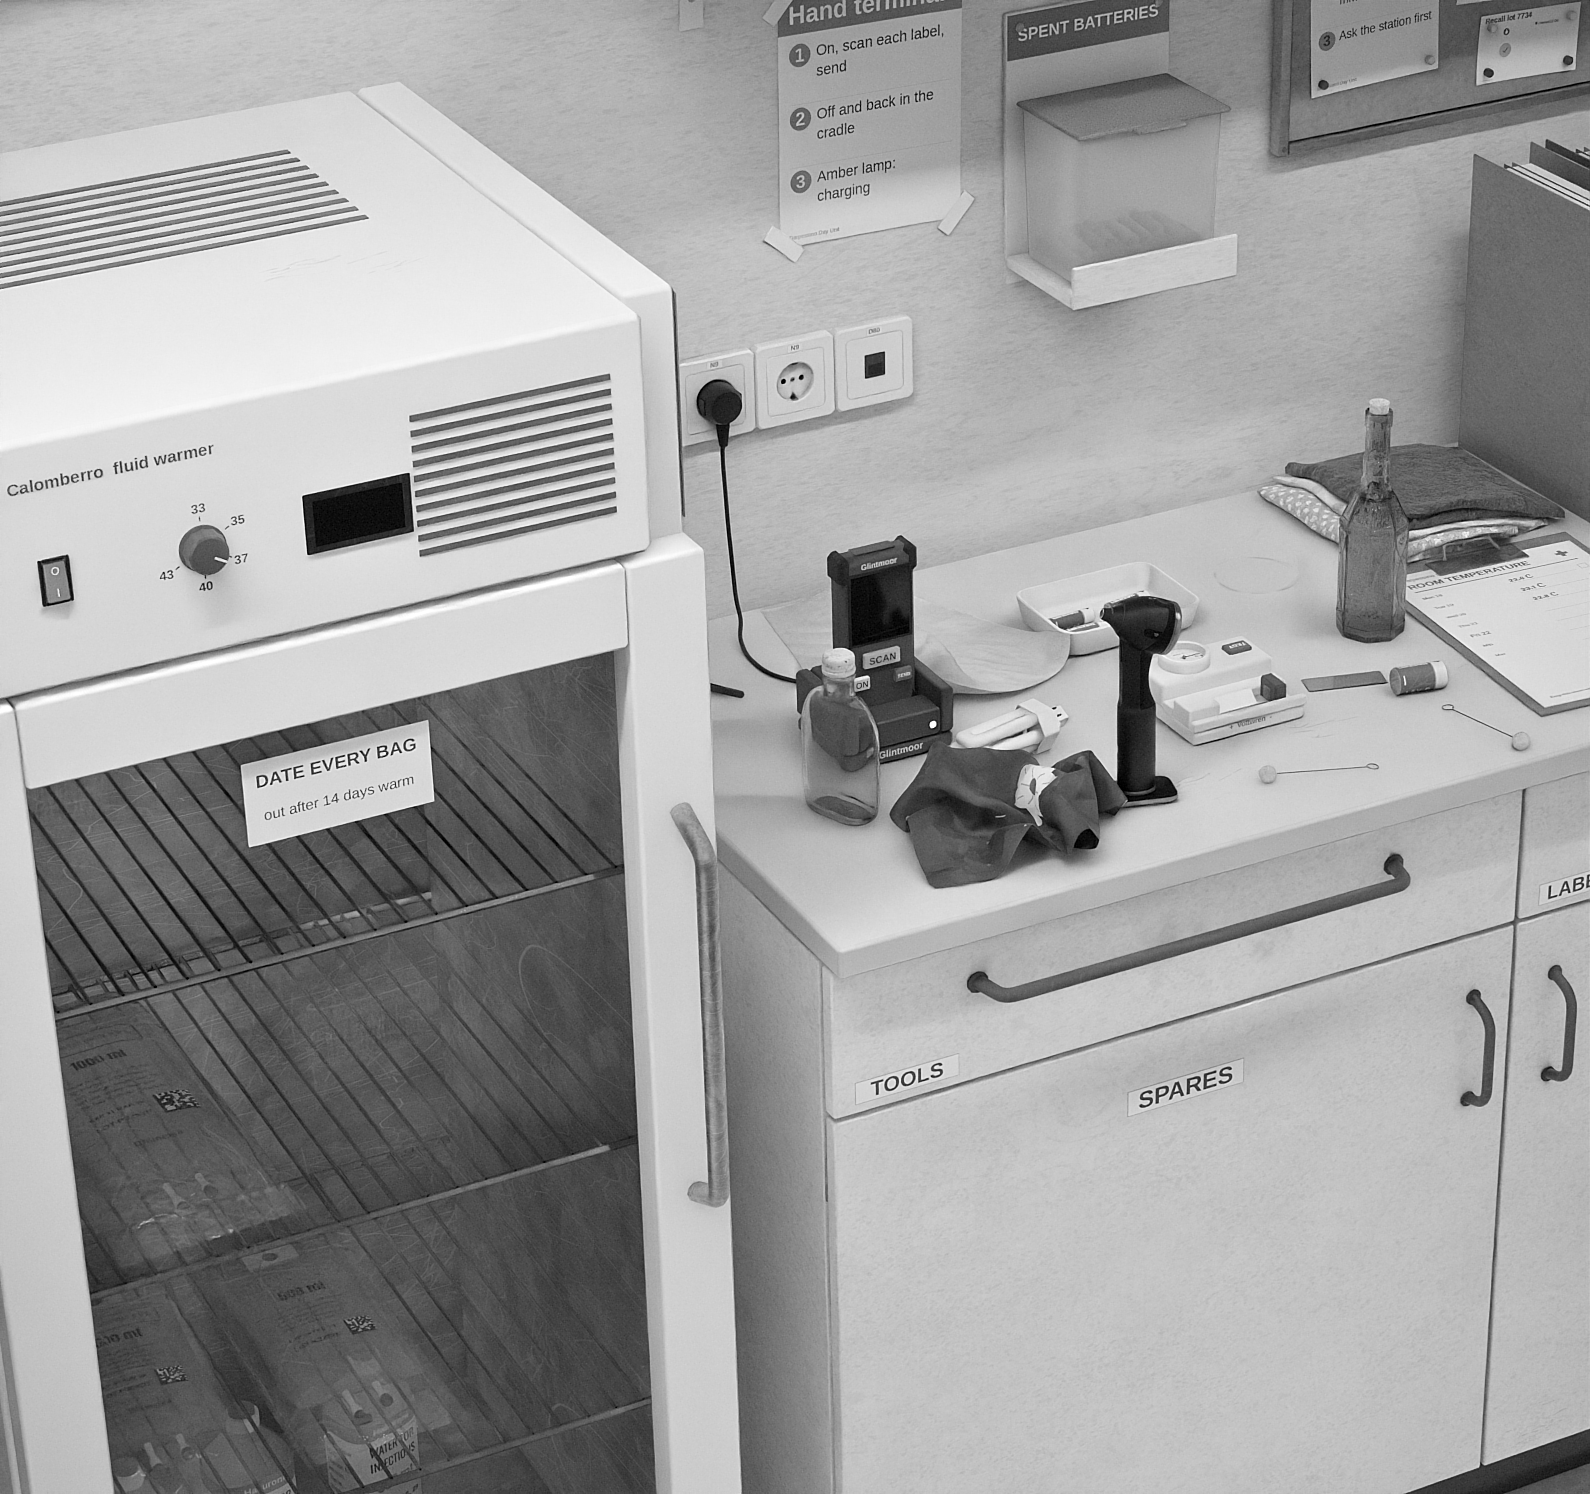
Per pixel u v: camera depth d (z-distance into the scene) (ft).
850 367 12.996
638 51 12.259
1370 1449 13.132
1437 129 13.690
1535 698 12.439
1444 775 12.055
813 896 11.533
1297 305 13.731
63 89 11.513
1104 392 13.526
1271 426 13.891
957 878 11.568
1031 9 12.782
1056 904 11.541
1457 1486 13.691
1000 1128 11.878
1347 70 13.364
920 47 12.676
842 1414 12.067
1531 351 13.617
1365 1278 12.802
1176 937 11.878
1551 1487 13.841
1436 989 12.426
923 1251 11.941
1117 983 11.850
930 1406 12.204
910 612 12.159
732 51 12.399
